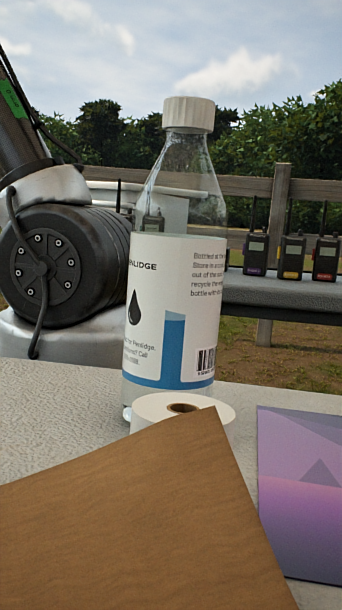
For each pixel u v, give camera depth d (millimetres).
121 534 225
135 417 265
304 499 317
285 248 1419
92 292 602
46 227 606
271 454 372
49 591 207
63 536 226
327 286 1355
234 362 3545
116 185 1778
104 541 223
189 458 241
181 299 367
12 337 622
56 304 613
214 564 218
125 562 217
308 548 271
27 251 601
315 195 3911
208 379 391
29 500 239
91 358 615
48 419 405
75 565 216
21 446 359
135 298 379
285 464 359
